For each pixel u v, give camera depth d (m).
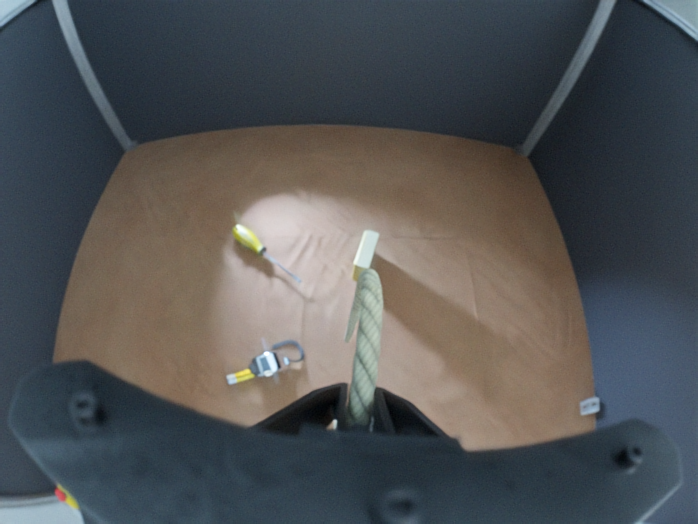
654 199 0.331
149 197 0.671
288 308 0.565
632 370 0.381
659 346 0.310
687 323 0.236
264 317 0.554
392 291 0.593
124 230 0.621
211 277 0.582
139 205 0.658
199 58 0.532
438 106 0.728
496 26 0.441
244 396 0.484
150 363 0.488
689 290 0.238
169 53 0.487
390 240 0.645
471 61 0.563
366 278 0.116
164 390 0.468
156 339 0.512
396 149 0.781
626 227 0.434
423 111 0.752
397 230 0.658
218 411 0.466
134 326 0.517
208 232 0.629
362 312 0.096
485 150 0.822
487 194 0.733
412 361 0.533
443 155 0.787
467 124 0.780
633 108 0.322
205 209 0.657
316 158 0.745
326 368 0.519
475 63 0.566
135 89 0.559
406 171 0.743
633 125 0.342
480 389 0.511
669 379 0.257
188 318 0.539
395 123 0.804
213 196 0.676
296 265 0.606
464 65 0.579
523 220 0.705
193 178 0.702
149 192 0.678
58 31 0.199
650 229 0.355
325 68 0.620
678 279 0.273
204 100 0.671
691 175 0.203
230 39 0.499
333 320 0.560
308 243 0.630
